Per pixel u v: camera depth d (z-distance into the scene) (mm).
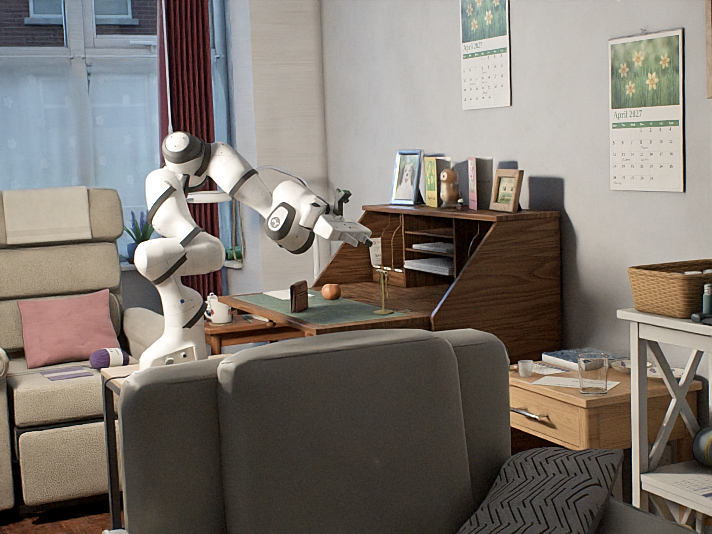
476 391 2202
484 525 1953
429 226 3972
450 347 2121
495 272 3375
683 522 2863
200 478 1971
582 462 2047
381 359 2043
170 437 1943
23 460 3793
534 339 3454
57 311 4255
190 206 5242
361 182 4744
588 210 3361
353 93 4744
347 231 3093
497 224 3364
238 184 3268
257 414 1937
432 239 3982
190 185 3386
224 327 4295
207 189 5252
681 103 2954
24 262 4342
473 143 3915
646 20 3062
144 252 3128
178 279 3161
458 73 3967
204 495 1977
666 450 3118
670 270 2803
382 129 4530
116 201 4506
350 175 4836
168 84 5065
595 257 3349
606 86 3238
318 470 1954
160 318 4297
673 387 2804
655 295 2653
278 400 1947
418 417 2049
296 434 1951
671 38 2969
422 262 3840
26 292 4342
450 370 2103
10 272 4315
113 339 4326
